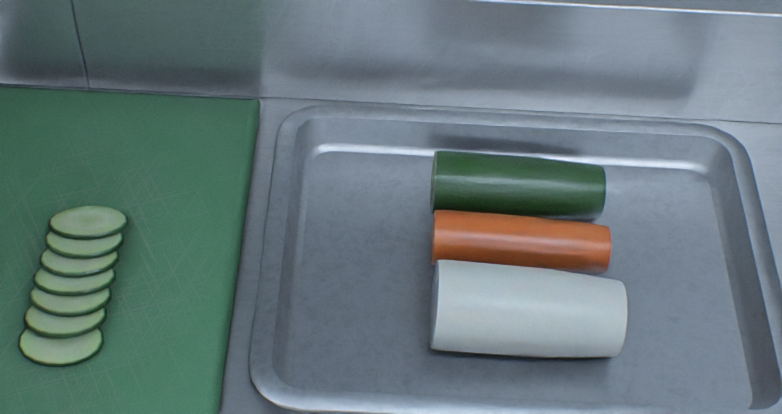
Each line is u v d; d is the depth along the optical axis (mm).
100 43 798
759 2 772
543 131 794
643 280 740
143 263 714
